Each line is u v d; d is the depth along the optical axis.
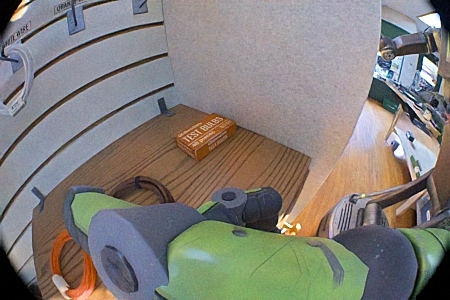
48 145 0.133
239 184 0.166
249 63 0.178
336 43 0.095
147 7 0.181
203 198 0.155
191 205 0.148
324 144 0.165
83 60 0.145
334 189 0.951
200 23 0.184
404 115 1.859
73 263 0.064
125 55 0.206
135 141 0.246
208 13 0.164
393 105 1.828
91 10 0.105
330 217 0.605
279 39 0.133
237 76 0.204
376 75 2.136
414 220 0.391
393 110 1.877
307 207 0.886
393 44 0.220
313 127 0.166
